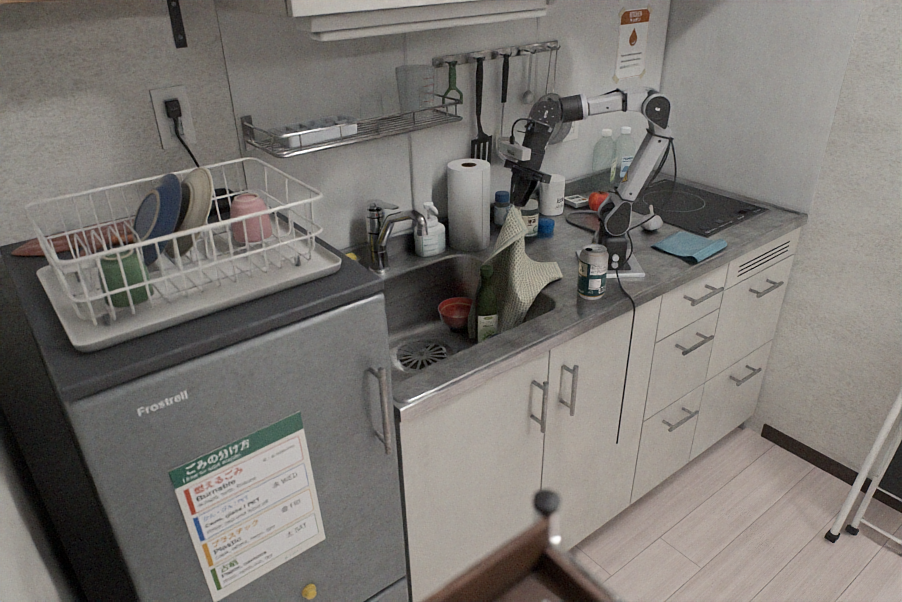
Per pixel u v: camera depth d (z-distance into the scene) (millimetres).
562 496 1744
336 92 1548
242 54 1384
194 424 951
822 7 1808
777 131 2015
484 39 1752
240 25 1359
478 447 1431
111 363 869
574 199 2122
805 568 1907
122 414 877
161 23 1274
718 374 2071
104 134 1285
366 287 1057
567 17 1903
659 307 1686
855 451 2145
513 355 1374
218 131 1419
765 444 2373
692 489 2189
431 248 1787
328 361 1060
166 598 1038
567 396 1575
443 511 1441
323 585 1258
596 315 1511
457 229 1805
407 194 1788
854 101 1824
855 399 2091
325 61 1503
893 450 1848
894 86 1736
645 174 1593
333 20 1158
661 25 2169
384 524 1301
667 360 1822
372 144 1662
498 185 1985
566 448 1663
